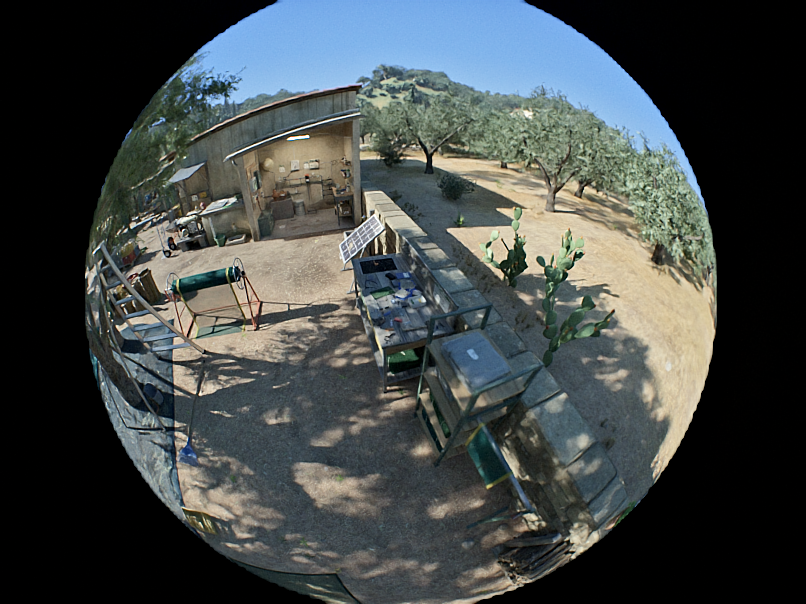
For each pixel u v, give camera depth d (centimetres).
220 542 93.6
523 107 622.5
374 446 227.1
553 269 345.1
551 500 124.3
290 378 285.2
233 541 107.3
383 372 253.6
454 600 73.6
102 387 153.1
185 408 222.9
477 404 141.2
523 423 160.8
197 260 508.6
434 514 171.8
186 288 291.8
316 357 314.4
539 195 1112.0
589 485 100.2
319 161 671.5
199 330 331.3
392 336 235.5
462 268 465.4
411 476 203.1
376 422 249.0
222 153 550.7
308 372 294.7
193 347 302.4
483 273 480.2
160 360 269.2
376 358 294.0
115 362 169.4
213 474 169.4
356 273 318.5
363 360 315.2
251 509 151.9
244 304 389.0
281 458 205.1
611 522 55.3
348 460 213.1
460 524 161.9
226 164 575.8
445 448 177.7
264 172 630.8
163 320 220.0
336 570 115.4
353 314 383.7
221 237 569.8
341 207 639.4
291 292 420.8
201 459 178.3
